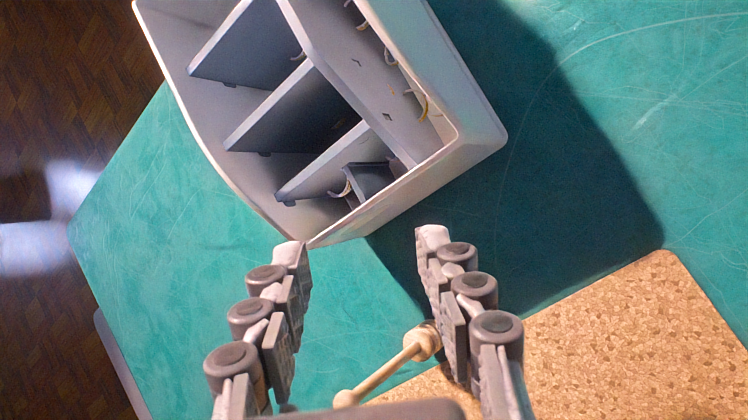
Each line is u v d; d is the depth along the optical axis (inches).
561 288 10.46
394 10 8.90
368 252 12.93
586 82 9.73
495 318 5.17
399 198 10.32
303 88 9.39
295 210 11.05
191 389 17.60
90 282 20.40
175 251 17.14
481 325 5.10
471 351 5.20
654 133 9.23
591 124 9.77
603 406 10.20
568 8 9.75
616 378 10.00
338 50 9.31
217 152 10.02
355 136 9.46
